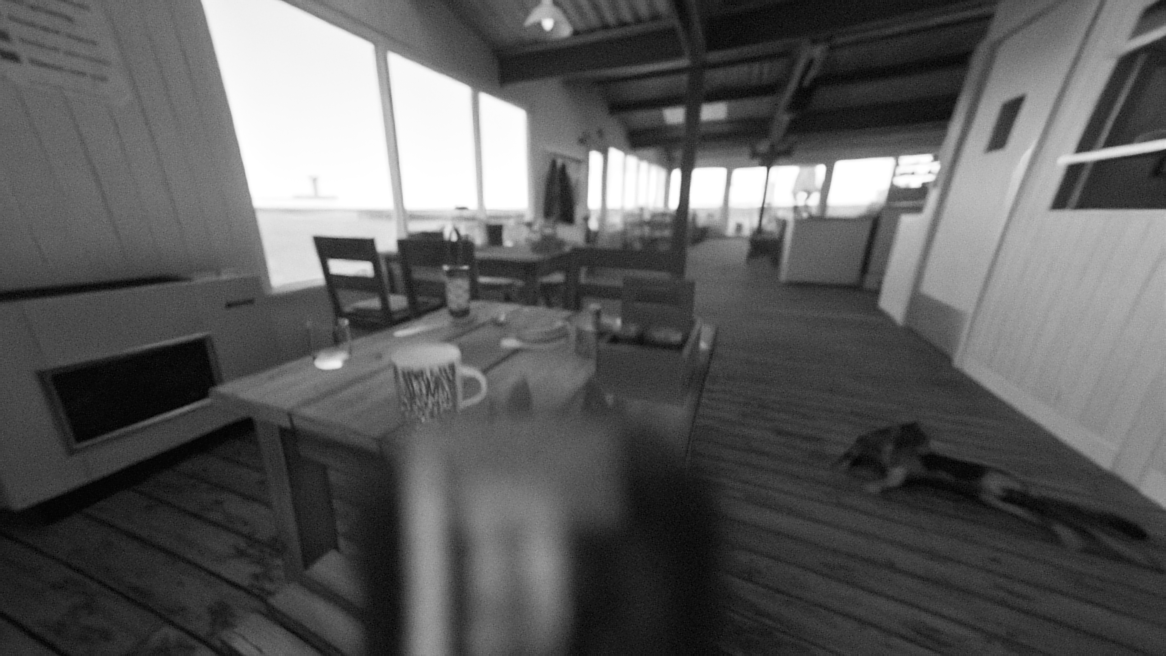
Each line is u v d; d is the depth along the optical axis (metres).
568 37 3.638
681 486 0.057
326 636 0.591
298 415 0.576
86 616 1.160
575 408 0.070
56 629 1.135
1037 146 2.376
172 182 1.853
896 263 4.026
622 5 3.154
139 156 1.759
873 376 2.599
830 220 5.145
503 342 0.863
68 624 1.144
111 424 1.641
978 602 1.178
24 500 1.408
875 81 5.733
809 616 1.110
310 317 2.482
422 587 0.060
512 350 0.819
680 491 0.057
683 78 6.235
